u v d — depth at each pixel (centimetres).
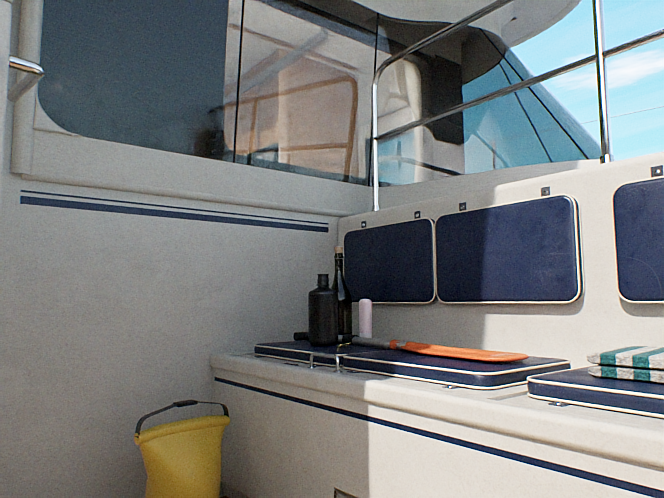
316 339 153.5
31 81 71.5
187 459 132.0
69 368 142.9
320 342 153.1
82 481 142.5
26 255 138.7
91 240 149.1
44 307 140.3
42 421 137.8
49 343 140.4
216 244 173.1
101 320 149.0
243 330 176.7
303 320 192.3
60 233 144.3
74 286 145.3
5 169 137.4
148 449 129.8
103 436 146.8
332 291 155.8
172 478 128.7
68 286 144.4
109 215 152.7
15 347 135.4
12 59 66.2
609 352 89.2
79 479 142.1
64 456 140.3
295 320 190.1
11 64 66.3
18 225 138.1
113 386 149.5
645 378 83.2
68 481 140.4
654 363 82.4
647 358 82.9
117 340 151.2
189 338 164.7
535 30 265.5
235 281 176.3
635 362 84.4
